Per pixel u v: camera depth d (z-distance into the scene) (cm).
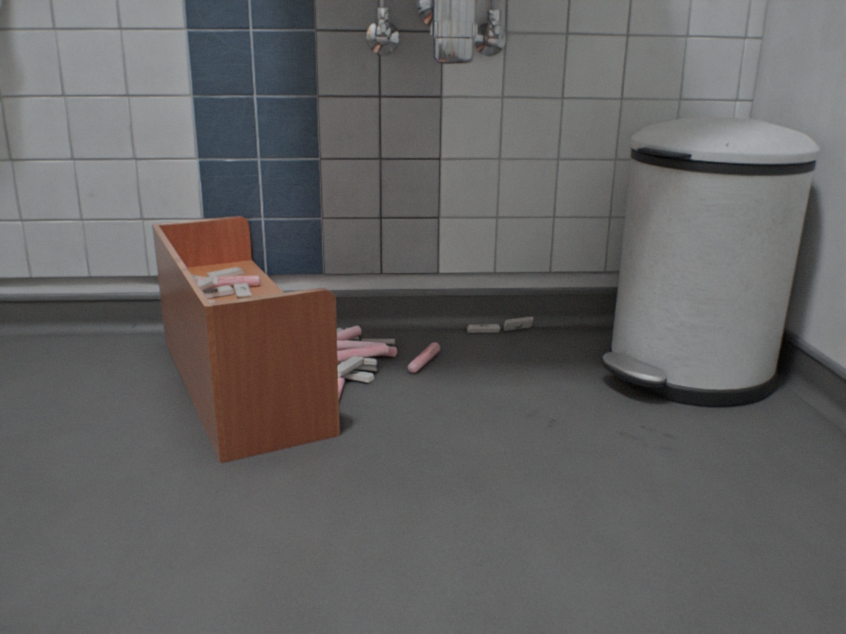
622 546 73.0
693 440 93.2
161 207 120.0
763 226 93.4
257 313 82.8
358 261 125.6
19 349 118.7
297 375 87.8
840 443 92.7
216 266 119.4
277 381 86.8
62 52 110.8
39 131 114.5
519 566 70.0
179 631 61.5
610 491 82.2
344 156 119.3
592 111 119.6
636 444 92.2
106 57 111.5
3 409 98.9
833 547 72.9
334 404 91.5
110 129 115.2
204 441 91.7
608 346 122.9
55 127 114.5
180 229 116.1
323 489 82.0
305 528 75.3
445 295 129.2
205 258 119.4
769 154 89.7
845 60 96.7
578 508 79.1
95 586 66.5
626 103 119.6
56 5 108.4
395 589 66.8
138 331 126.4
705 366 100.3
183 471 85.1
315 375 88.9
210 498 80.0
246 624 62.4
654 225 99.1
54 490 80.9
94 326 126.4
